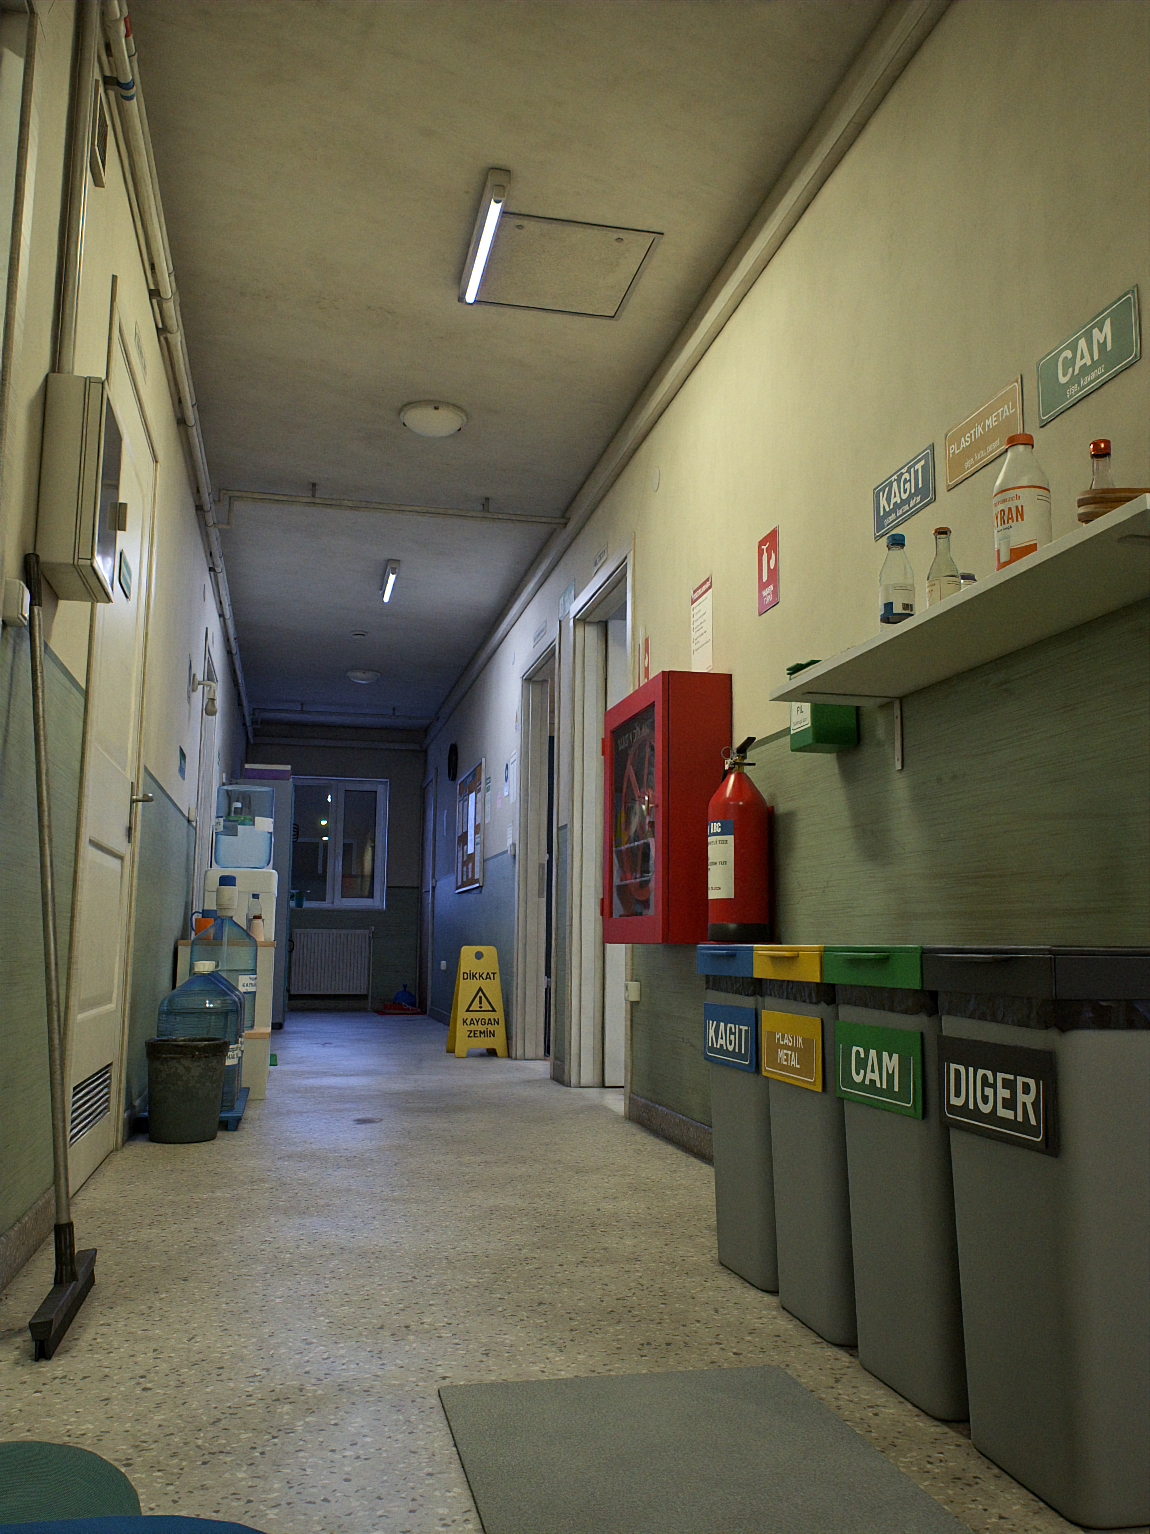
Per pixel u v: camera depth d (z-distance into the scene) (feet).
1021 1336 4.819
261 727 40.068
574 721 19.088
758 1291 7.515
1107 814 6.473
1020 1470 4.820
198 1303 7.136
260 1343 6.434
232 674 29.956
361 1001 39.590
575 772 18.958
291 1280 7.646
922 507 8.537
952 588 6.983
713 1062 8.325
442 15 9.532
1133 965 4.658
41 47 6.996
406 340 14.658
